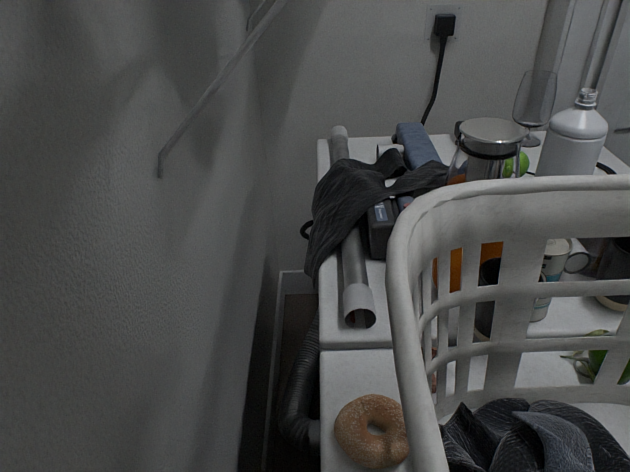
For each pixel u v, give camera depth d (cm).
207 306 78.6
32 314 31.4
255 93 145.8
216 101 90.4
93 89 41.0
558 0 127.9
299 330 192.4
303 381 159.3
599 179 37.6
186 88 70.2
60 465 33.8
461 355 46.8
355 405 49.7
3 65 29.0
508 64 148.4
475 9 138.4
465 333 45.4
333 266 73.5
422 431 20.0
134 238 49.2
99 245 41.4
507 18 139.8
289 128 162.8
